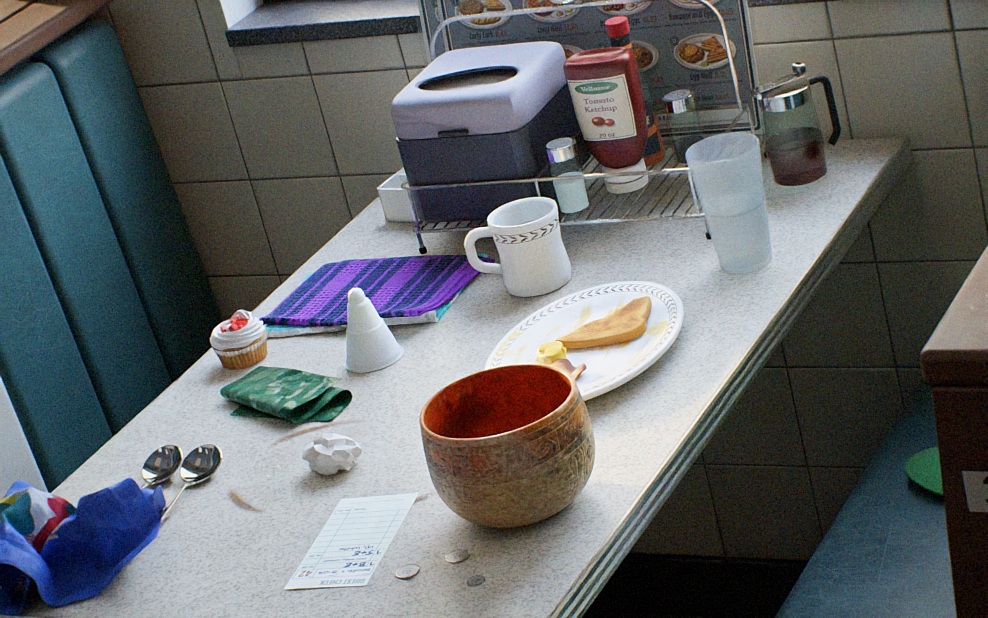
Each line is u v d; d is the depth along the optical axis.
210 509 2.567
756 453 3.398
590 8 3.084
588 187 3.137
